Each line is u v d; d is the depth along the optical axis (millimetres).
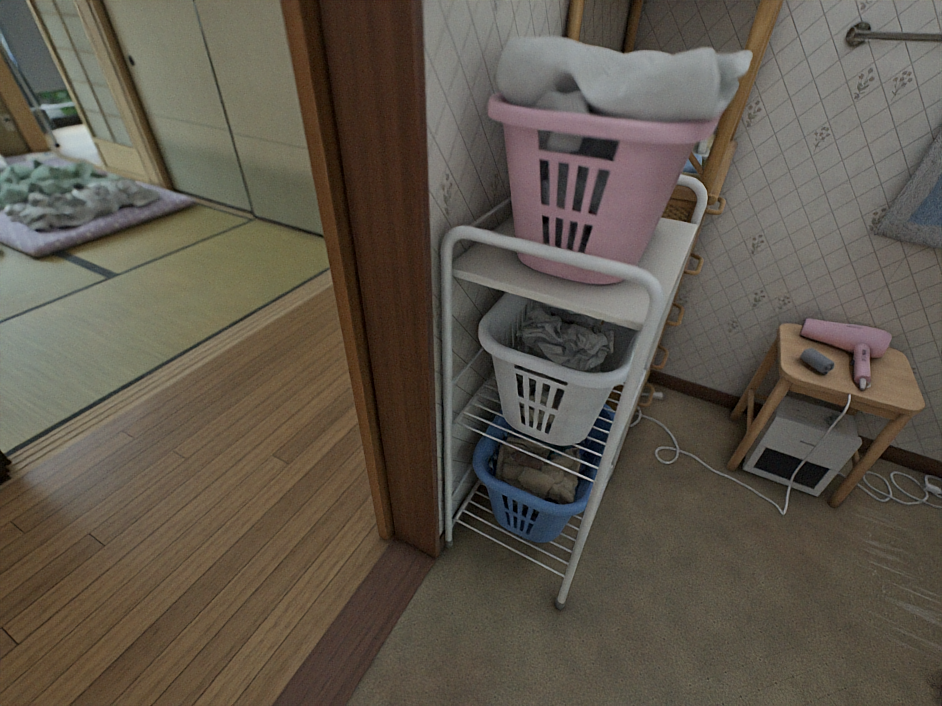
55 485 1408
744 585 1212
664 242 855
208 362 1878
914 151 1127
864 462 1286
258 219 3035
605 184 632
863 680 1052
